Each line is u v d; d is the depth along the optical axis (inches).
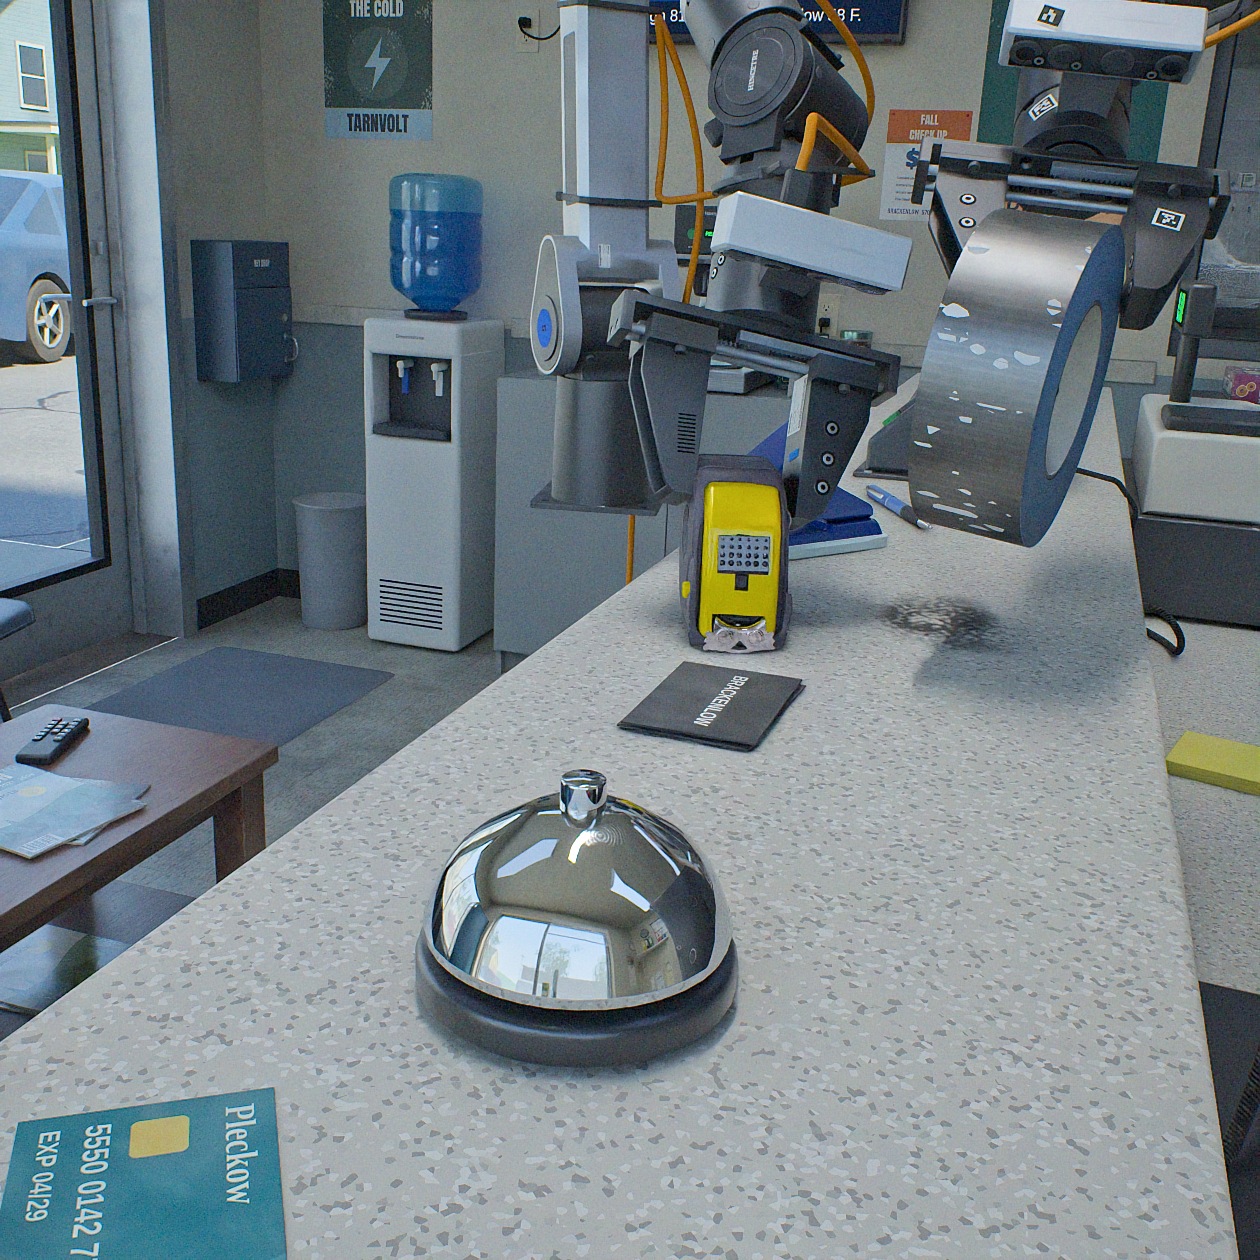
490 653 159.24
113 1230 10.19
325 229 162.65
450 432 150.40
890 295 143.42
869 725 21.57
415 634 158.21
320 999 13.38
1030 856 17.21
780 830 17.63
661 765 19.59
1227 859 32.72
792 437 26.81
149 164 144.12
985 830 17.91
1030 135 26.05
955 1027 13.39
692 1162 11.28
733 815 18.02
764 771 19.54
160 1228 10.24
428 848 16.68
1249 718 42.74
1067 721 22.16
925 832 17.77
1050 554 34.09
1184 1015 13.79
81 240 143.79
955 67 135.48
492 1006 12.47
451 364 152.11
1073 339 22.08
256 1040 12.67
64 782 77.47
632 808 13.46
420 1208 10.62
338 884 15.69
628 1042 12.30
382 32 153.70
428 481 152.26
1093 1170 11.41
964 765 20.10
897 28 133.51
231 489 165.51
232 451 164.65
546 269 35.37
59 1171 10.79
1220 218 25.51
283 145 161.49
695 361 25.71
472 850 13.19
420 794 18.23
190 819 79.72
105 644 156.16
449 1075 12.28
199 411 157.31
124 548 157.38
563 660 24.09
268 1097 11.80
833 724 21.54
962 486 22.42
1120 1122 12.05
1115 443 54.03
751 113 26.31
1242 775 36.98
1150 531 52.82
